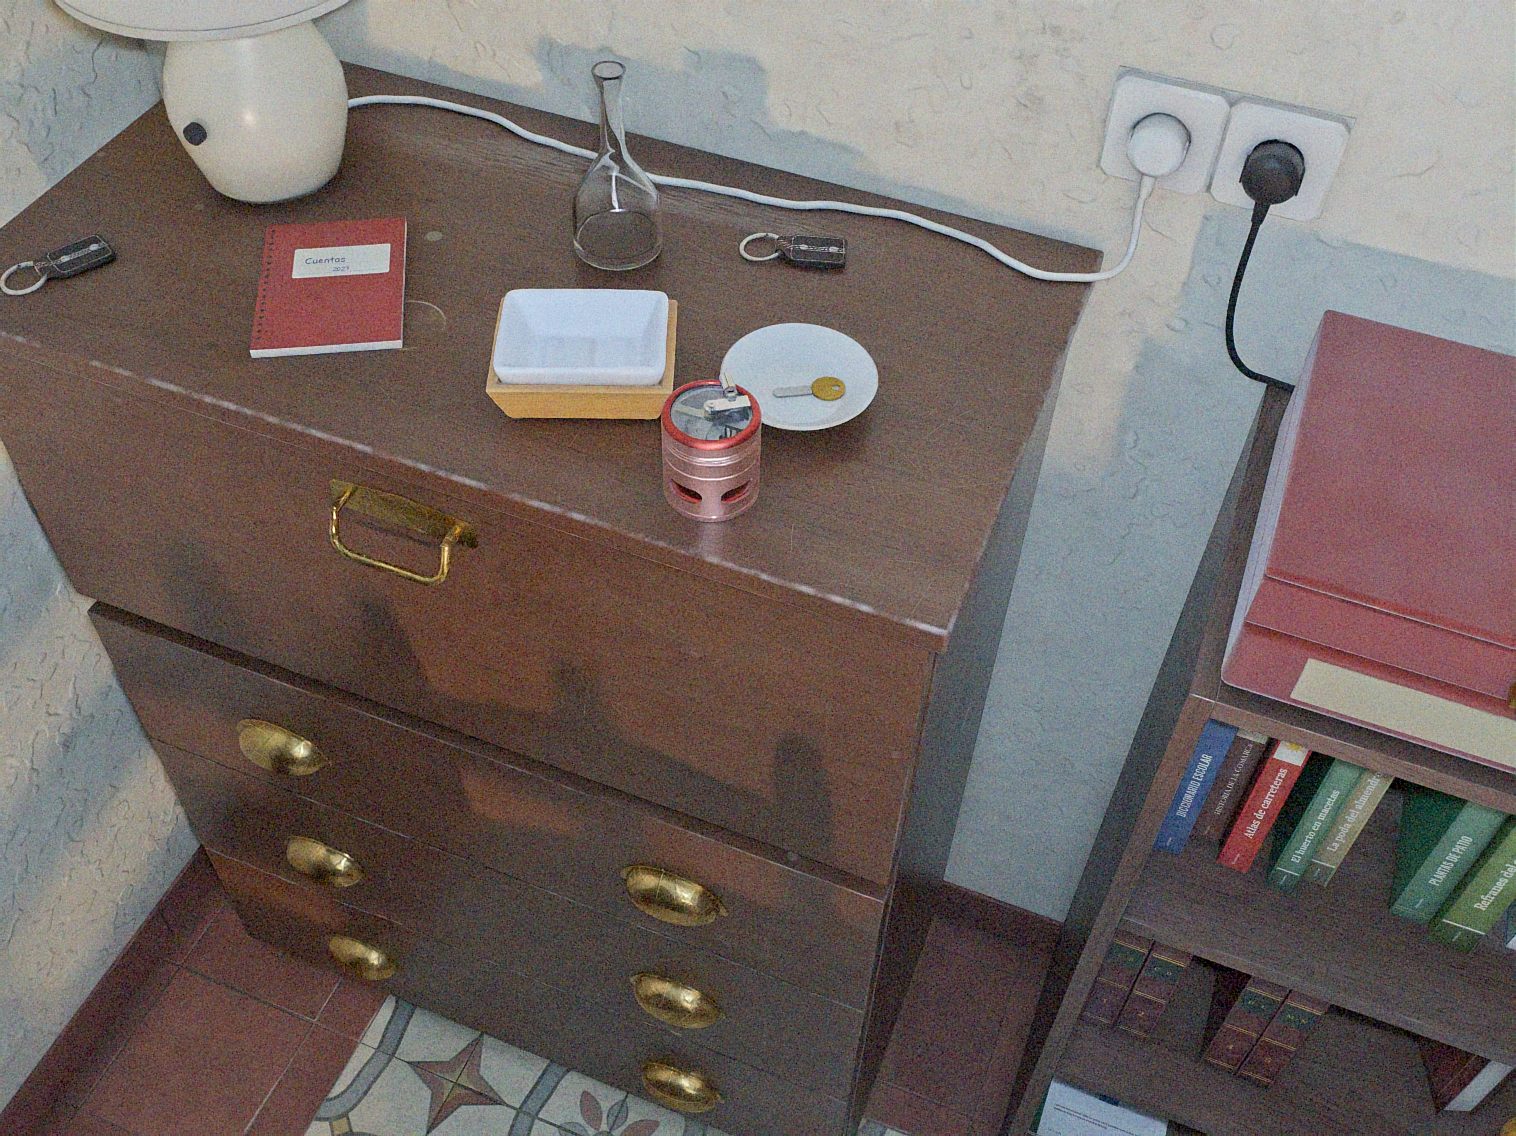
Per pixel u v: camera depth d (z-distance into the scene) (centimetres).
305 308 107.4
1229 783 118.7
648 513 95.8
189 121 110.3
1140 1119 170.0
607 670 109.4
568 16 119.6
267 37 107.8
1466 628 85.8
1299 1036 133.6
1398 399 98.6
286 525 112.0
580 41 120.9
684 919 128.3
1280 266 111.4
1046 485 136.1
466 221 116.0
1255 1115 140.4
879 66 112.3
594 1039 163.5
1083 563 141.4
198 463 110.5
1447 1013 115.4
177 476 113.0
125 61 137.9
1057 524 139.1
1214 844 124.9
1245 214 109.5
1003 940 194.8
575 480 97.6
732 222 116.8
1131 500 133.5
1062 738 161.5
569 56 122.4
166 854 184.9
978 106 111.5
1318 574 88.1
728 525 95.3
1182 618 134.6
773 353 104.5
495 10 121.9
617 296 102.8
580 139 123.9
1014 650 154.1
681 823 122.6
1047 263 114.4
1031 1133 169.0
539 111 126.5
